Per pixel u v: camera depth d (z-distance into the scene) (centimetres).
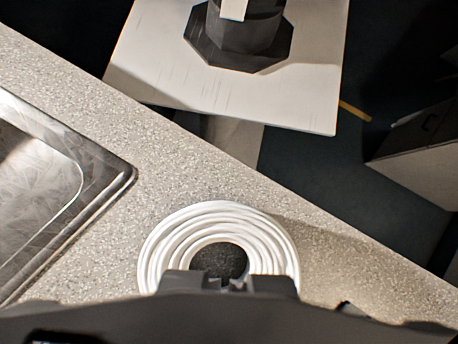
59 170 43.1
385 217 123.8
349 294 26.5
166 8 41.2
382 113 139.5
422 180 114.5
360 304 26.4
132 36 39.2
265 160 125.2
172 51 39.2
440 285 27.7
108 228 25.8
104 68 129.3
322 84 40.5
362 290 26.7
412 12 162.0
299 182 124.0
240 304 5.4
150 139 28.7
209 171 28.4
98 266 24.8
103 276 24.6
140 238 25.9
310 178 125.1
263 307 5.4
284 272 21.3
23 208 40.9
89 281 24.4
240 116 37.5
